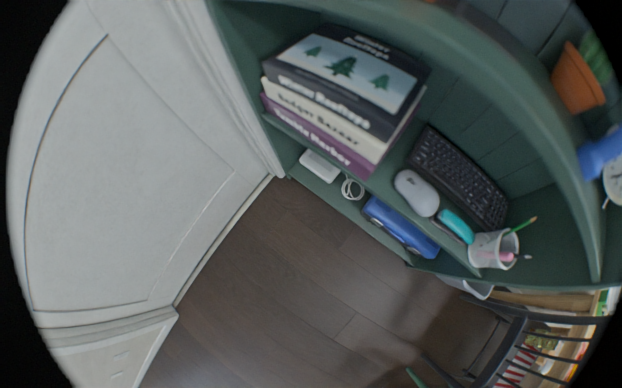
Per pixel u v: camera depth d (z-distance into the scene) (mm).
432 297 760
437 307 743
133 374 405
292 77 274
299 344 713
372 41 296
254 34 261
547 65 101
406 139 420
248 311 755
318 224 866
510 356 267
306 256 828
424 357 631
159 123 309
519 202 331
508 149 292
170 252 578
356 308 762
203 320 729
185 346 671
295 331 732
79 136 136
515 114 83
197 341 689
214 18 183
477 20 105
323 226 864
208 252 824
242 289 784
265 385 632
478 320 696
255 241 846
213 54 255
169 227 516
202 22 188
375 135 280
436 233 362
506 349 295
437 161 384
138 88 215
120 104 197
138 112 246
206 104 389
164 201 445
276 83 315
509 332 343
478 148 364
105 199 249
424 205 345
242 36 246
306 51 285
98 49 89
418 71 274
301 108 338
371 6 94
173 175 432
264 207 888
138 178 326
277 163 779
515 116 84
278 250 835
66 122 95
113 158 237
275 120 435
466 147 392
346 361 684
